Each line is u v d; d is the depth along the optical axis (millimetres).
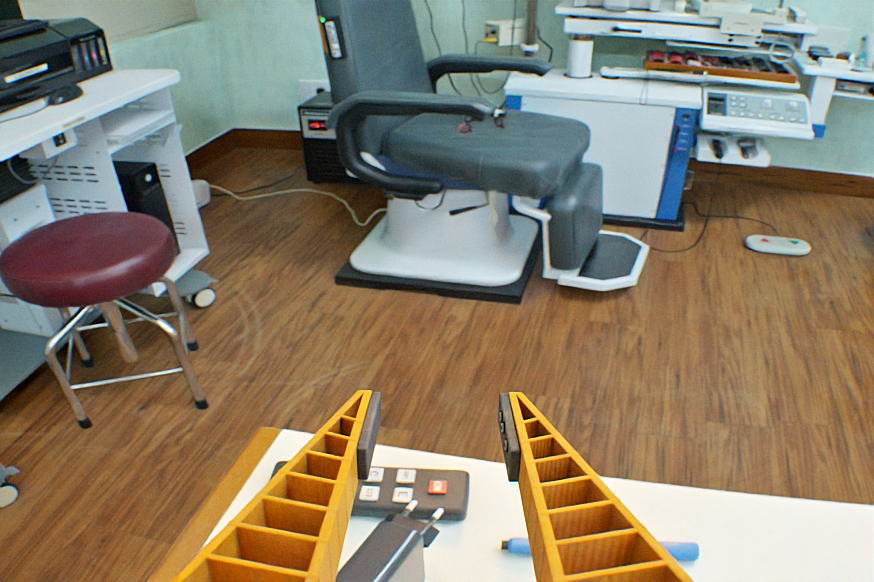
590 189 1946
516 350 1841
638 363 1781
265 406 1653
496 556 495
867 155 2618
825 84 2098
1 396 1535
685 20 2011
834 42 2337
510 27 2199
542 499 115
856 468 1418
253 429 1582
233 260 2297
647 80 2143
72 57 1524
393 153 1871
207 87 2972
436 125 1950
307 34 2843
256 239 2429
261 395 1690
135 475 1446
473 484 560
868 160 2631
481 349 1847
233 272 2226
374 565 402
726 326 1920
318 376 1754
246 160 3137
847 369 1730
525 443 138
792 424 1556
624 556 105
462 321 1964
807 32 1935
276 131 3194
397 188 1853
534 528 113
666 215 2446
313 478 122
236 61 3002
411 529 428
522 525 521
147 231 1438
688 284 2124
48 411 1627
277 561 105
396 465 580
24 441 1530
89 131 1489
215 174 2993
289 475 123
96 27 1582
